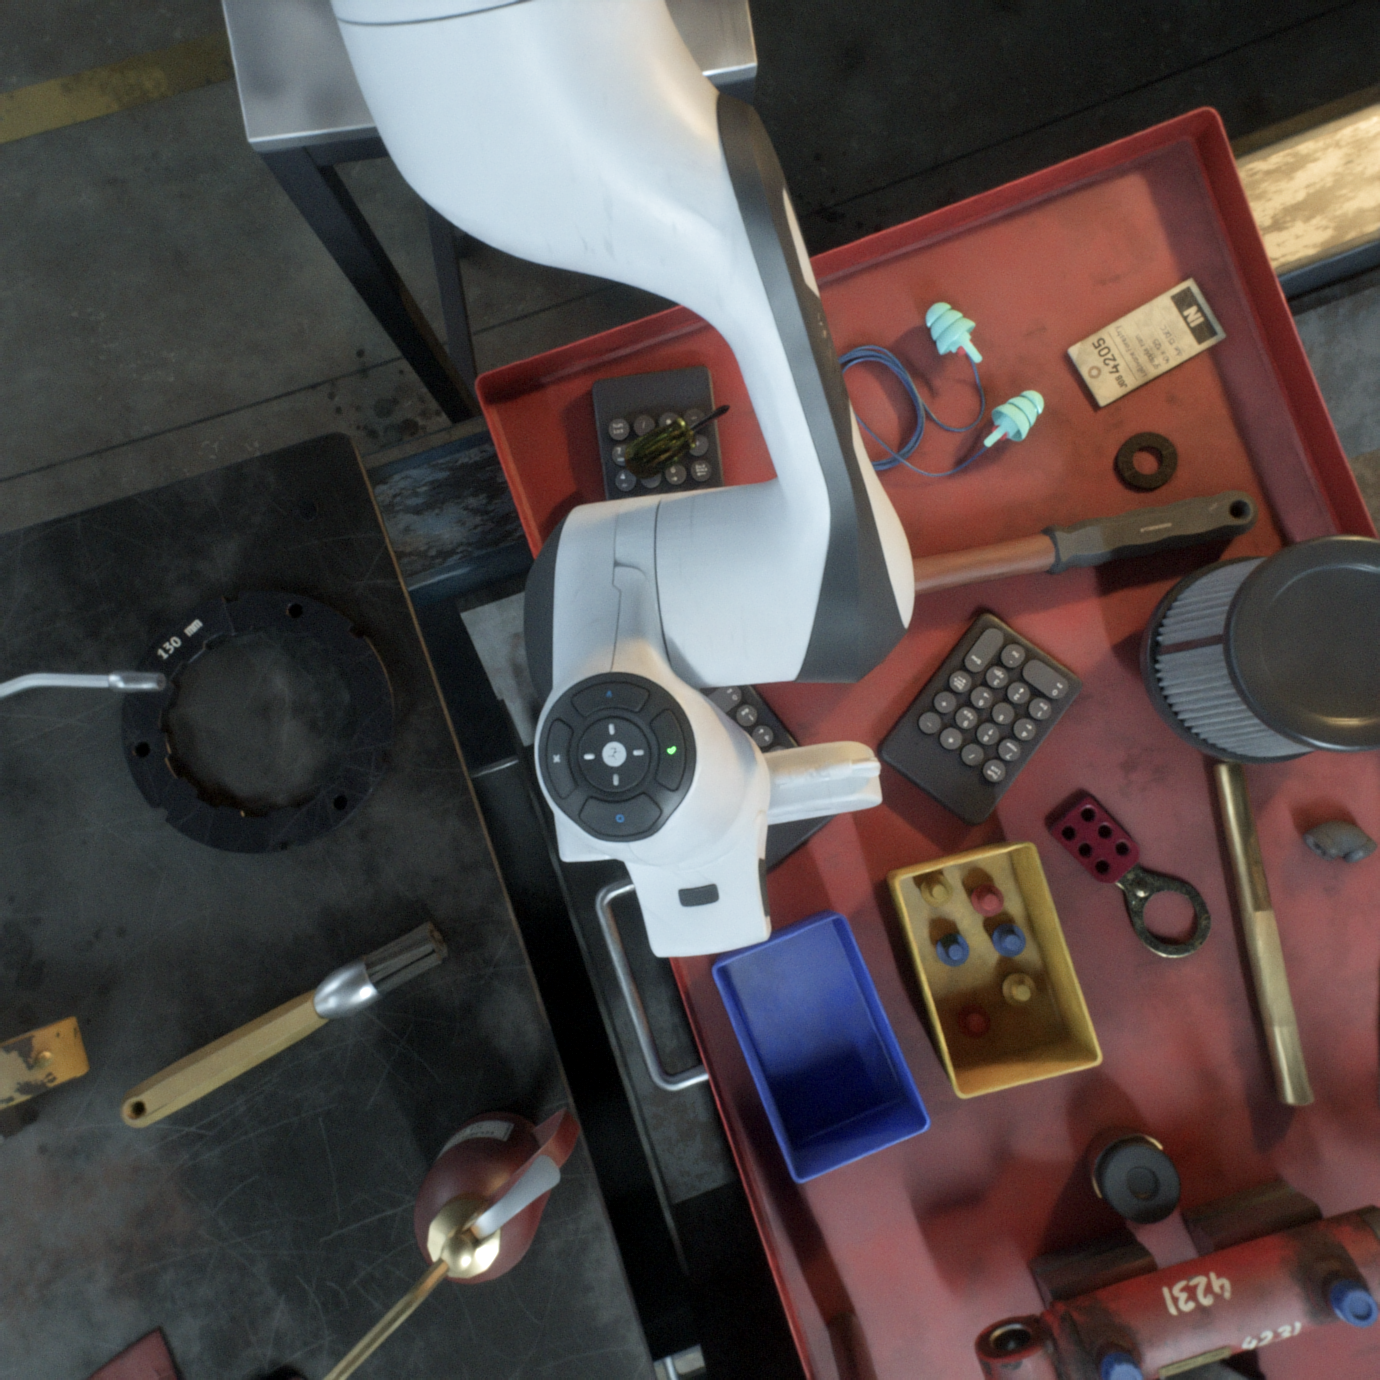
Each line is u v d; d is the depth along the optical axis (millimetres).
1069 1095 878
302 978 880
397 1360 861
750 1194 842
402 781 890
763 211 444
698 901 626
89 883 886
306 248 1948
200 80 1967
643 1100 1030
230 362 1935
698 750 498
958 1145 876
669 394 901
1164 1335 784
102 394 1933
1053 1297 823
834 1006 879
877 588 531
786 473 510
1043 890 831
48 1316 865
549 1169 742
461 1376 859
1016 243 925
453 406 1572
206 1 1977
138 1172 871
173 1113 874
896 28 1966
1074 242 925
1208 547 907
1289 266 924
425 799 889
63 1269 867
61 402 1932
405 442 1149
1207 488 910
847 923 827
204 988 880
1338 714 744
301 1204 869
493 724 1543
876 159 1951
